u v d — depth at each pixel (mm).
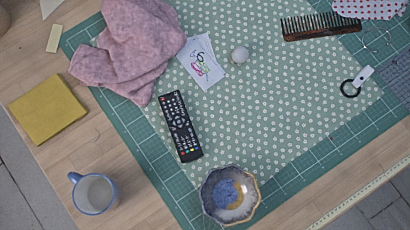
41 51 947
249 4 963
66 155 898
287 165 887
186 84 925
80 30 953
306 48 940
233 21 955
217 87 923
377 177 883
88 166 893
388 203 1767
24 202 1780
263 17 956
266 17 956
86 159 896
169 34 899
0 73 937
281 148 894
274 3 963
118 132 905
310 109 911
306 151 893
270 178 882
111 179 815
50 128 898
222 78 927
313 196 877
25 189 1791
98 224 869
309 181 880
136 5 886
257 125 905
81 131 909
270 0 965
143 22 880
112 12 893
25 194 1787
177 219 867
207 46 942
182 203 873
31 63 942
